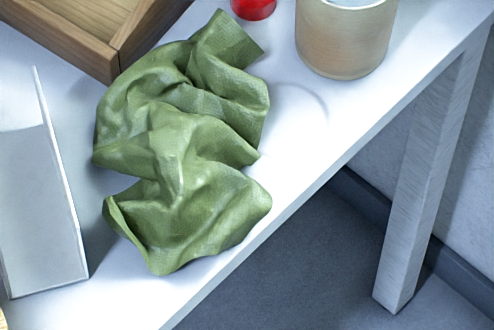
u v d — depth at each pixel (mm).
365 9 1041
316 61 1113
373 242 1886
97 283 1038
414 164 1505
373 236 1891
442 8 1167
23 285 1032
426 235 1663
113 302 1031
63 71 1129
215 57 1098
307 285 1853
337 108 1117
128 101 1078
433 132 1430
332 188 1916
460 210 1720
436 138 1434
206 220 1046
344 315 1833
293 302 1841
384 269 1745
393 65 1138
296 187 1081
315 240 1886
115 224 1029
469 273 1790
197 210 1038
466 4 1169
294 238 1887
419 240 1651
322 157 1094
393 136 1718
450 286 1854
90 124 1105
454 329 1826
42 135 1095
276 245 1881
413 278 1763
